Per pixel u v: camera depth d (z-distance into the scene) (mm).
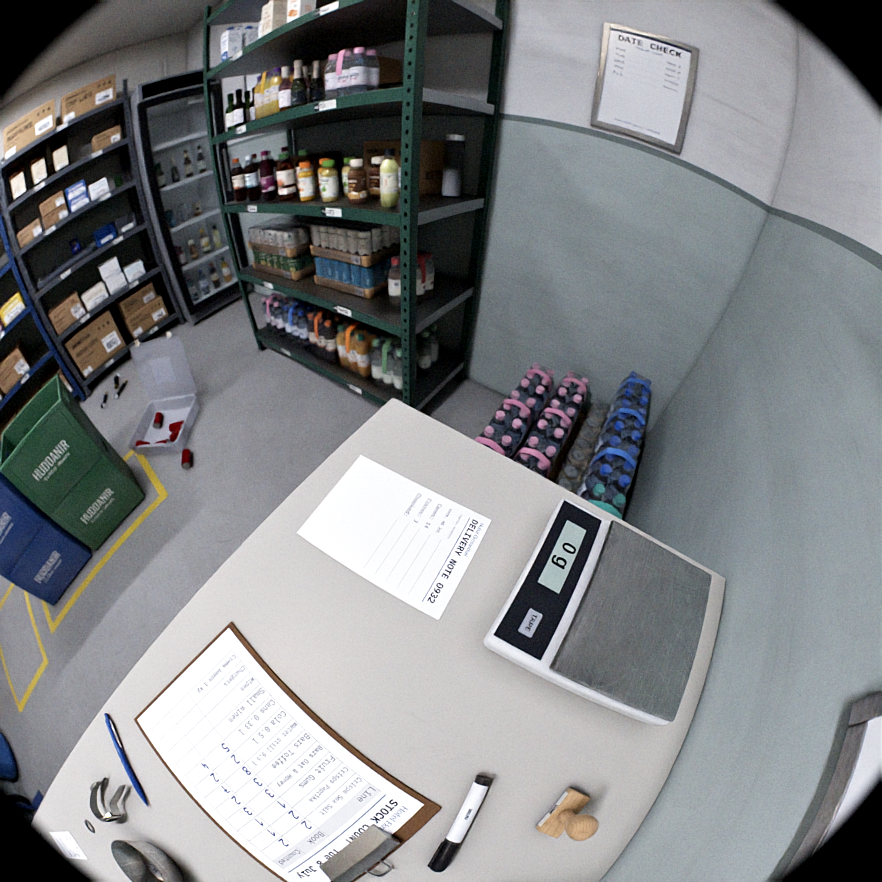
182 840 107
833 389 243
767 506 347
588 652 279
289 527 409
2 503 481
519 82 664
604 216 882
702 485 617
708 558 457
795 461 309
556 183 891
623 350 1174
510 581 382
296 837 162
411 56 431
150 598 920
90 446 854
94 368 1575
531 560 361
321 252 1168
